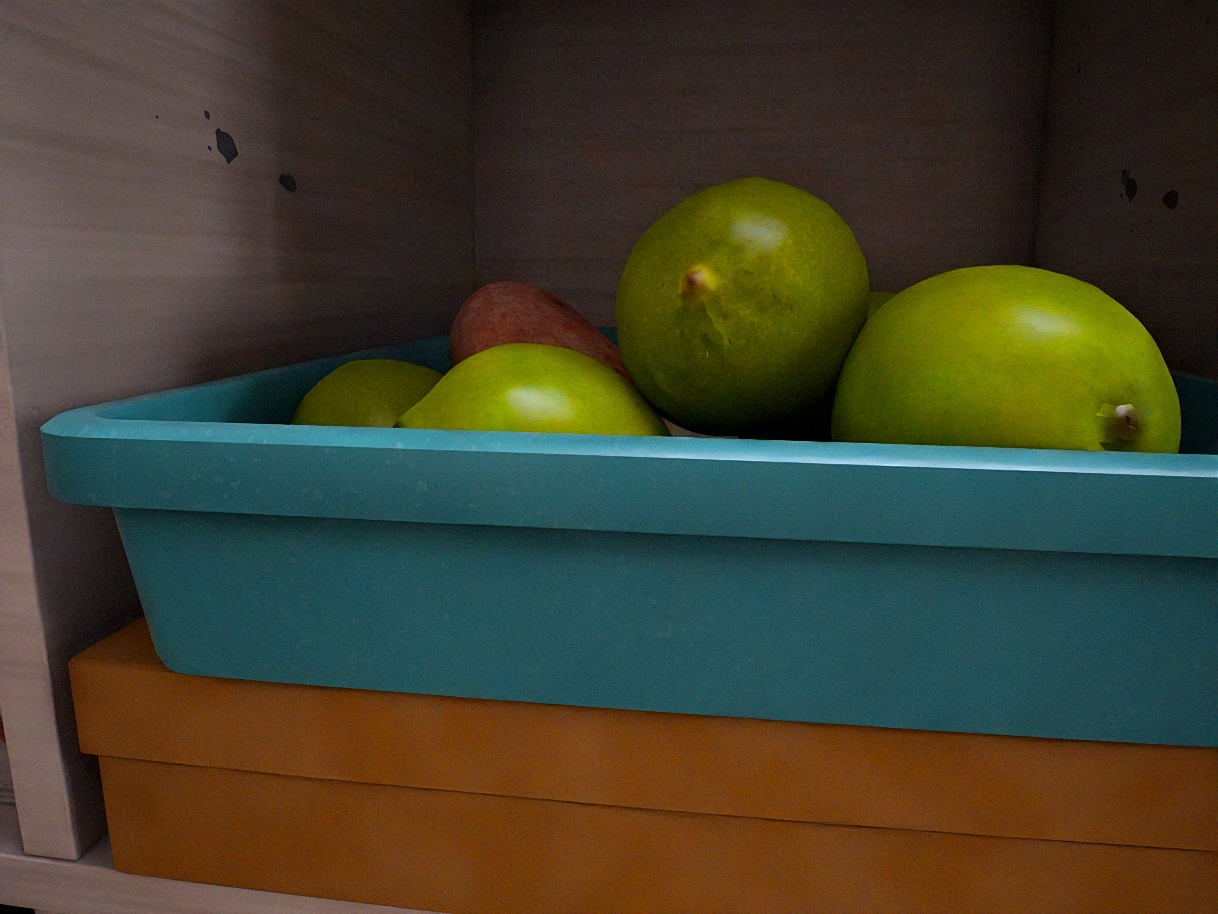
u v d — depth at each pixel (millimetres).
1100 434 160
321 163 351
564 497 163
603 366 212
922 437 173
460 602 184
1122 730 172
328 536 184
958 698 175
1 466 207
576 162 560
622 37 541
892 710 178
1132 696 170
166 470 173
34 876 230
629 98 548
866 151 535
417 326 465
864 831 192
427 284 477
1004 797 184
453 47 503
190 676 205
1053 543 152
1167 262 354
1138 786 179
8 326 201
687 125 546
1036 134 520
